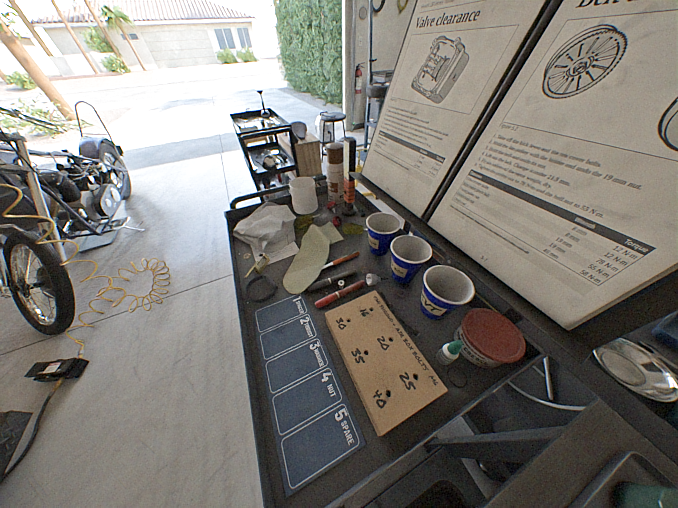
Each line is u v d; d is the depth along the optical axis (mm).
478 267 256
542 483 263
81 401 1069
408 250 501
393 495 671
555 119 187
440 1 268
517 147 212
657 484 256
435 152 293
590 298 178
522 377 618
